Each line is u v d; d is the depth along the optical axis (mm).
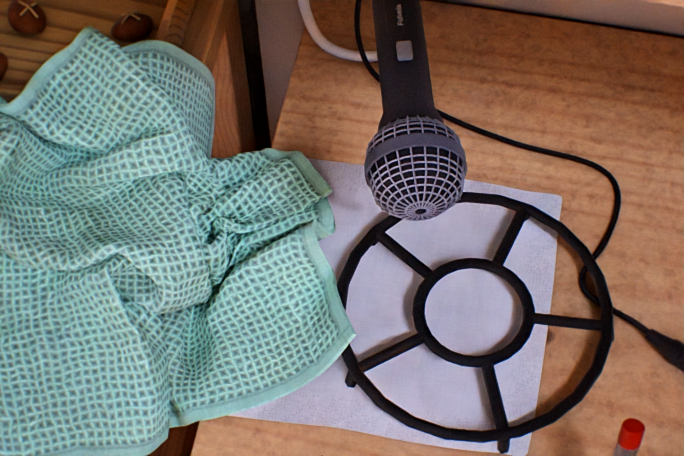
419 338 846
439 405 844
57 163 882
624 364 857
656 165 934
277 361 857
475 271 892
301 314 874
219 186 885
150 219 850
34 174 871
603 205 918
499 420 817
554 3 997
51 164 877
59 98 859
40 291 840
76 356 815
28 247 826
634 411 840
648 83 971
